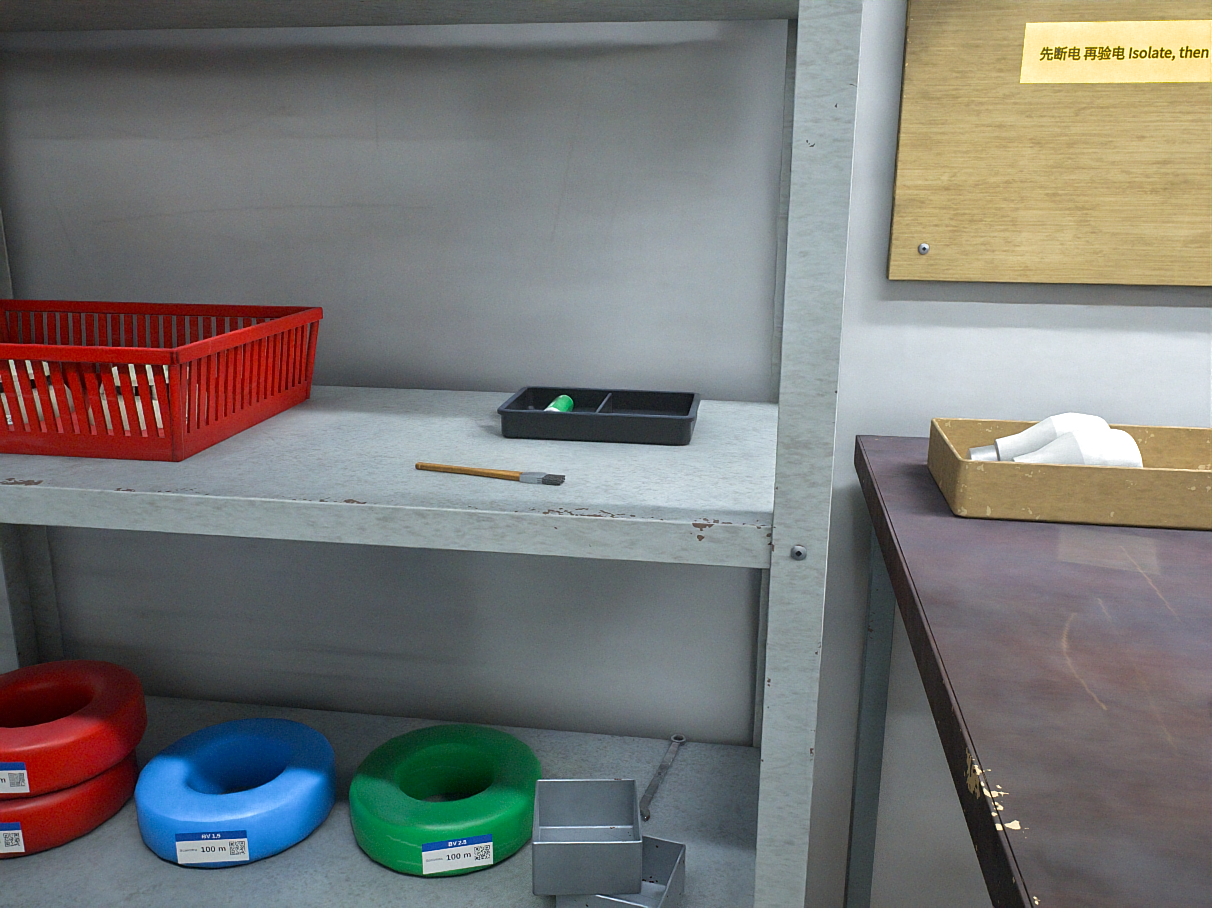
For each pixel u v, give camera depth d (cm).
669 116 96.6
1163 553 68.2
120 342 101.3
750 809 98.5
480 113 99.2
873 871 113.7
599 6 84.4
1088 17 87.6
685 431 82.7
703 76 95.3
